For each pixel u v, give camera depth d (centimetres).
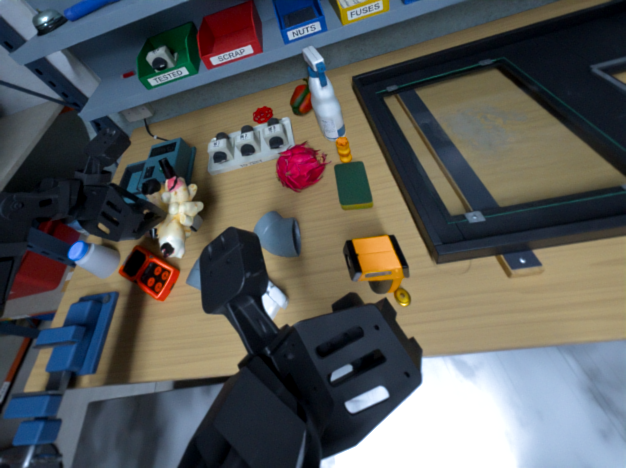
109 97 77.8
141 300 58.1
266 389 14.5
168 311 54.8
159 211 43.3
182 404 54.6
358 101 76.9
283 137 71.4
